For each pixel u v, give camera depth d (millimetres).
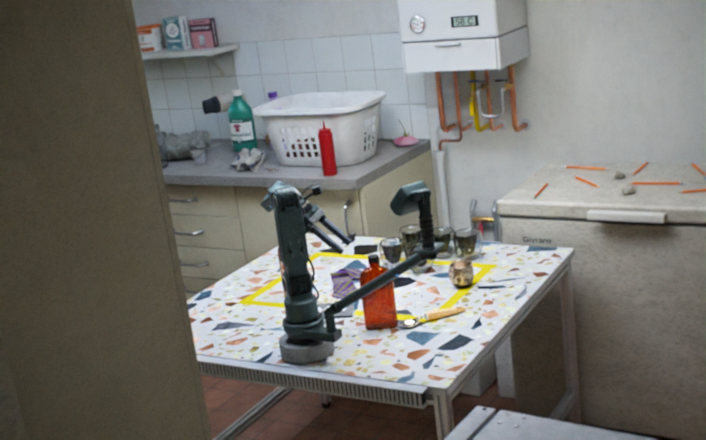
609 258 3145
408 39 3637
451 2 3501
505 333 2679
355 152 3777
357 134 3749
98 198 1495
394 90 4075
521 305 2741
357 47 4104
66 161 1437
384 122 4148
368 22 4045
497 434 1801
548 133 3783
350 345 2625
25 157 1373
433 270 3107
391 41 4011
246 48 4407
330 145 3636
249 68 4433
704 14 3352
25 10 1362
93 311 1496
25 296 1383
